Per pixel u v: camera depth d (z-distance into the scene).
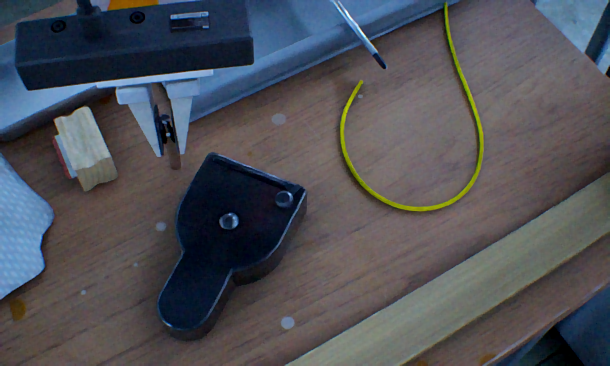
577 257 0.524
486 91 0.603
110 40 0.363
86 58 0.360
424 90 0.602
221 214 0.509
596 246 0.529
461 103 0.596
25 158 0.567
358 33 0.600
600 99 0.600
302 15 0.640
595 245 0.529
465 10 0.651
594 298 1.122
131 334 0.493
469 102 0.597
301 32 0.629
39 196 0.548
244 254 0.494
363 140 0.576
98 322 0.497
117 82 0.466
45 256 0.523
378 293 0.510
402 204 0.547
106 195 0.550
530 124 0.586
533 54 0.625
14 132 0.566
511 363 0.930
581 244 0.516
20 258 0.515
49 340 0.490
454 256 0.525
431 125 0.584
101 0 0.426
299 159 0.567
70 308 0.502
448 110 0.592
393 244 0.530
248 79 0.586
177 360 0.484
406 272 0.518
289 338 0.493
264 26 0.633
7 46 0.604
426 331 0.483
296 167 0.563
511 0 0.659
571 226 0.524
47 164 0.564
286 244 0.516
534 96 0.601
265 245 0.496
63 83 0.376
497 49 0.627
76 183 0.555
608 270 0.519
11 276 0.509
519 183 0.557
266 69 0.589
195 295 0.481
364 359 0.473
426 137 0.578
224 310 0.503
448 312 0.490
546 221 0.526
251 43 0.370
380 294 0.510
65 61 0.359
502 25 0.642
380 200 0.546
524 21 0.645
